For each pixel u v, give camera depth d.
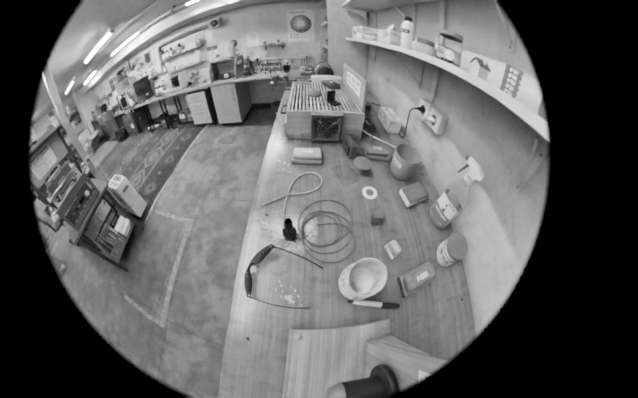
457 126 0.358
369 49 1.088
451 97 0.367
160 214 1.408
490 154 0.209
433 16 0.297
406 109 0.726
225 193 1.659
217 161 2.045
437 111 0.430
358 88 0.644
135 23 1.107
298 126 0.691
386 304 0.221
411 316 0.178
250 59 2.487
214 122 2.741
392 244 0.325
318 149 0.619
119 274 0.724
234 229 1.348
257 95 2.974
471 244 0.227
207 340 0.535
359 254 0.352
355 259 0.343
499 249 0.114
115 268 0.752
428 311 0.168
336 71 1.284
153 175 1.872
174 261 1.034
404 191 0.449
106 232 0.823
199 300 0.804
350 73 0.739
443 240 0.309
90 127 2.701
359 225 0.417
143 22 1.256
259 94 2.959
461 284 0.175
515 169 0.116
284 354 0.163
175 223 1.347
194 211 1.477
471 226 0.251
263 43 2.270
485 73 0.135
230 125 2.722
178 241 1.199
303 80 2.137
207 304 0.791
